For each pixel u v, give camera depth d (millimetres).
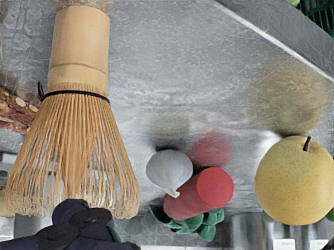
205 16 221
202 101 335
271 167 401
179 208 616
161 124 388
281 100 334
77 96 192
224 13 218
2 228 740
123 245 90
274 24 248
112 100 332
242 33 237
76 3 209
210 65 276
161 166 447
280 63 272
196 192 539
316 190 382
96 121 187
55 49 206
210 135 422
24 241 92
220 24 228
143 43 248
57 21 212
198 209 571
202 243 1093
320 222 1150
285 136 428
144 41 246
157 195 773
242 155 499
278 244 1002
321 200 384
